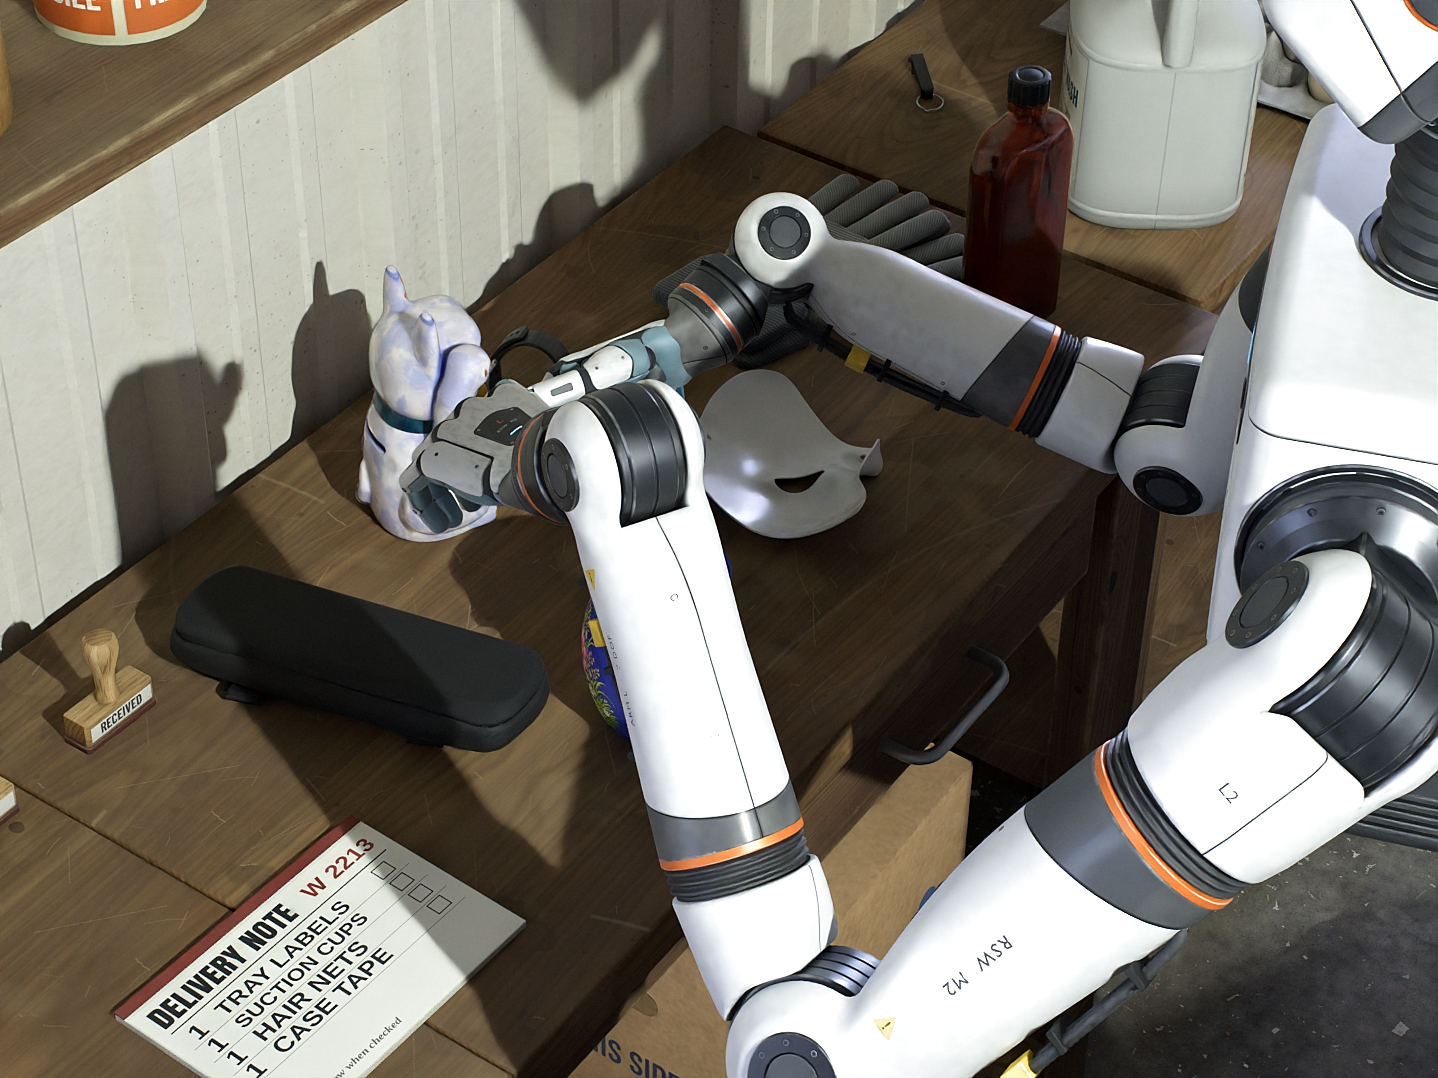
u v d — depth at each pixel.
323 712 1.857
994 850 1.358
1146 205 2.359
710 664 1.402
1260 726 1.268
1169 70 2.281
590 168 2.292
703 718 1.399
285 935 1.698
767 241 1.911
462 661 1.831
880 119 2.510
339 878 1.735
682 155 2.439
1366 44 1.268
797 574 1.975
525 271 2.301
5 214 1.421
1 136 1.472
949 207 2.407
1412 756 1.277
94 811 1.783
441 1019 1.657
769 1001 1.402
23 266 1.804
